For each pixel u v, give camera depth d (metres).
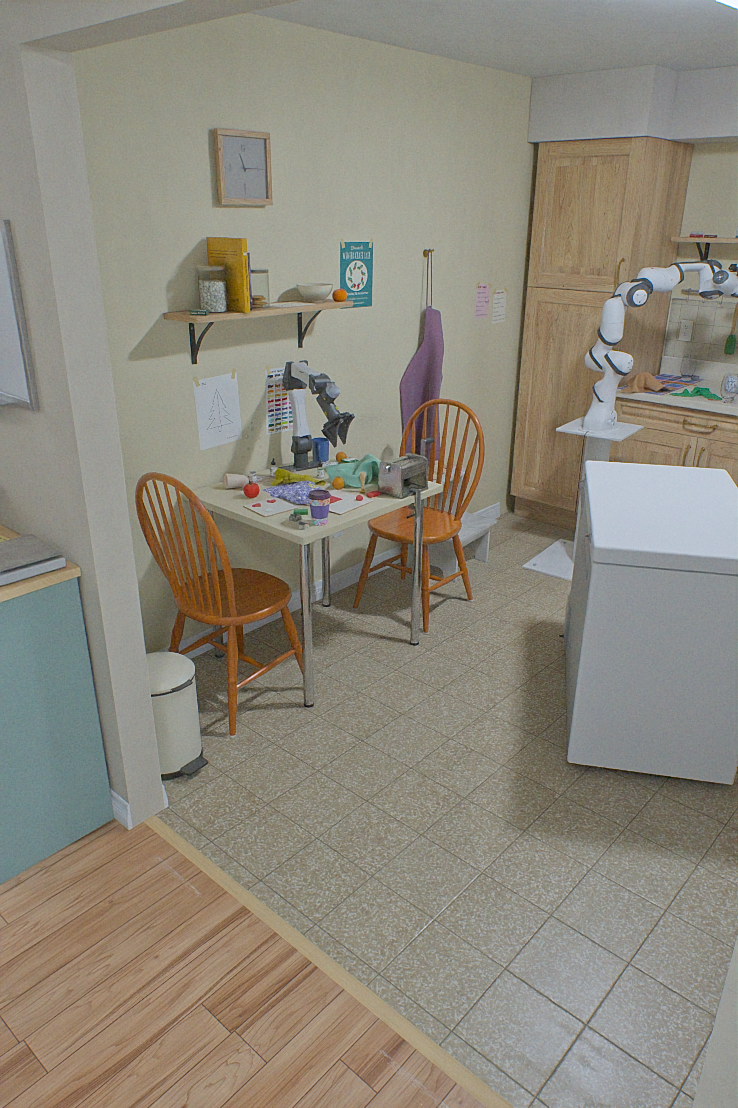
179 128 2.759
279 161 3.106
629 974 2.034
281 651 3.513
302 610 2.952
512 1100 1.743
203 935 2.134
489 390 4.638
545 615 3.847
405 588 4.111
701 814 2.579
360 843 2.449
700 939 2.134
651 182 4.038
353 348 3.699
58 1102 1.732
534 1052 1.843
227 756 2.835
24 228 1.869
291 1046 1.852
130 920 2.177
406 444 4.178
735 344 4.427
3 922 2.168
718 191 4.268
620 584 2.470
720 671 2.512
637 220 4.037
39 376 2.035
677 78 3.922
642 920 2.190
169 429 3.065
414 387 4.087
